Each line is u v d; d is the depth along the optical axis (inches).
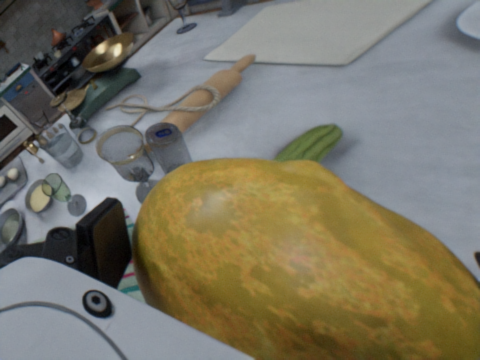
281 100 14.12
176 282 2.32
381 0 14.02
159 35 31.85
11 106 92.42
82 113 27.41
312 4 17.35
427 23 11.80
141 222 3.19
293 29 17.01
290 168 1.99
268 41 17.81
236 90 16.87
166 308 2.44
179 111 17.00
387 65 11.71
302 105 13.11
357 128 10.79
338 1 16.00
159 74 25.14
